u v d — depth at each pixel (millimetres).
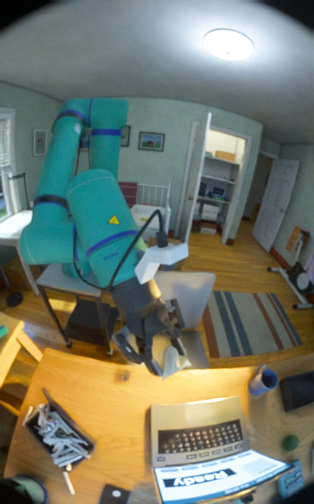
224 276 2299
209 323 1583
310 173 1938
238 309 1768
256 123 1937
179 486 130
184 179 2585
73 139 408
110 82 1346
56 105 1689
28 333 1175
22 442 187
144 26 403
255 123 1940
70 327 1107
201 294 844
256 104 1354
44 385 390
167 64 930
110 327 1205
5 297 1425
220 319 1633
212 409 391
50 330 1270
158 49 691
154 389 462
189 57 765
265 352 1277
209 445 281
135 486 163
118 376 487
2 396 488
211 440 296
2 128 1051
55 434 234
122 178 2633
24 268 1350
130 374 501
